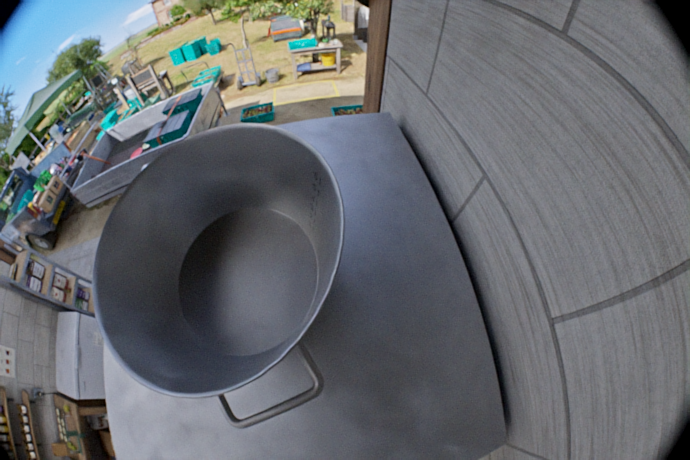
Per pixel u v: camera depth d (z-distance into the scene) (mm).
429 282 329
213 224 375
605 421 75
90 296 1643
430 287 326
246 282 327
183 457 196
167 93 4344
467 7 187
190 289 320
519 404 225
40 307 973
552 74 127
